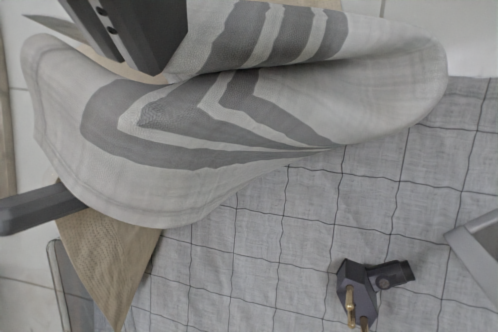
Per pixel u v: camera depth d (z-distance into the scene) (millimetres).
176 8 87
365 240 242
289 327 272
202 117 108
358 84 160
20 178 331
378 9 217
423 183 225
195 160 127
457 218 222
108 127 105
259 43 110
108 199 127
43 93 115
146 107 100
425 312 238
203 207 155
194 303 294
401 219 233
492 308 226
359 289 214
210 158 133
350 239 245
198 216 156
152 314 310
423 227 229
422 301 237
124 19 70
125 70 275
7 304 363
